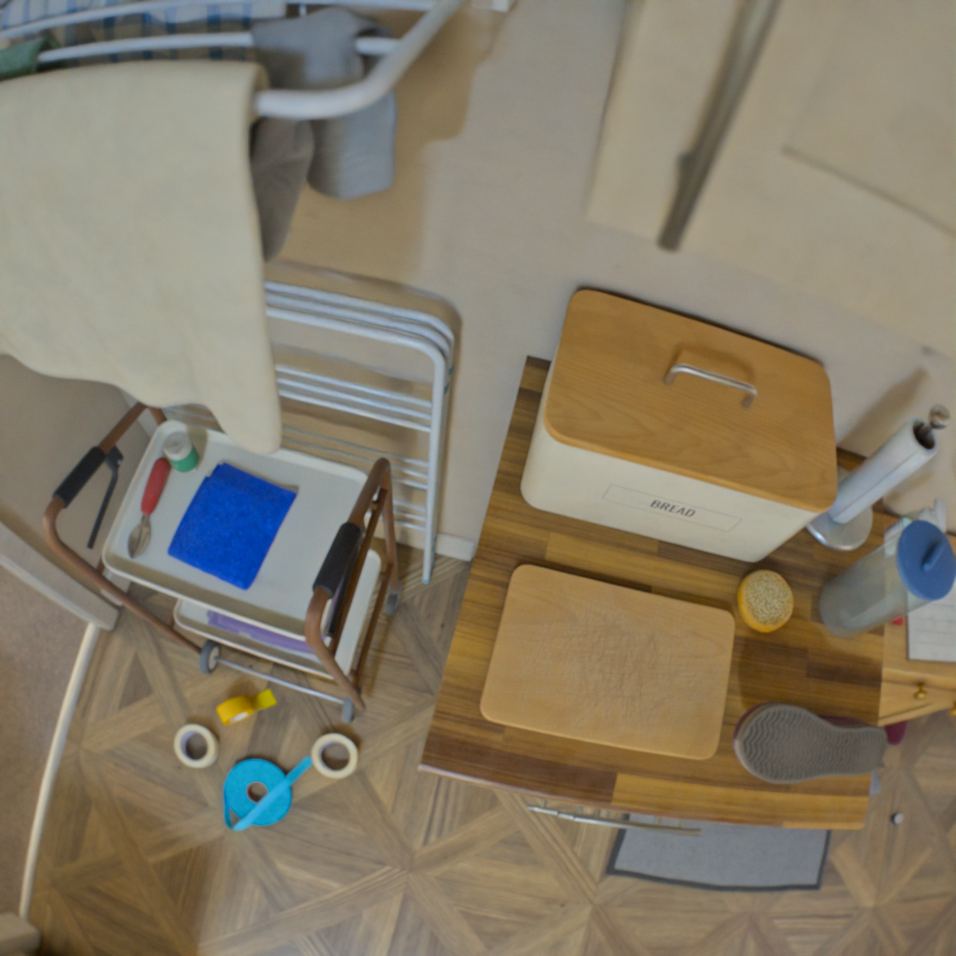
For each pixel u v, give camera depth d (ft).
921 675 3.036
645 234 1.113
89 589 4.669
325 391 3.422
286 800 4.616
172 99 0.879
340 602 3.053
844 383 2.742
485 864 4.617
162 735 4.759
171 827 4.402
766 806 2.311
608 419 2.324
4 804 4.123
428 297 2.979
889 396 2.711
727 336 2.580
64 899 3.839
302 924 4.189
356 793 4.785
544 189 2.282
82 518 4.401
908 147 0.781
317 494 3.457
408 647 5.395
